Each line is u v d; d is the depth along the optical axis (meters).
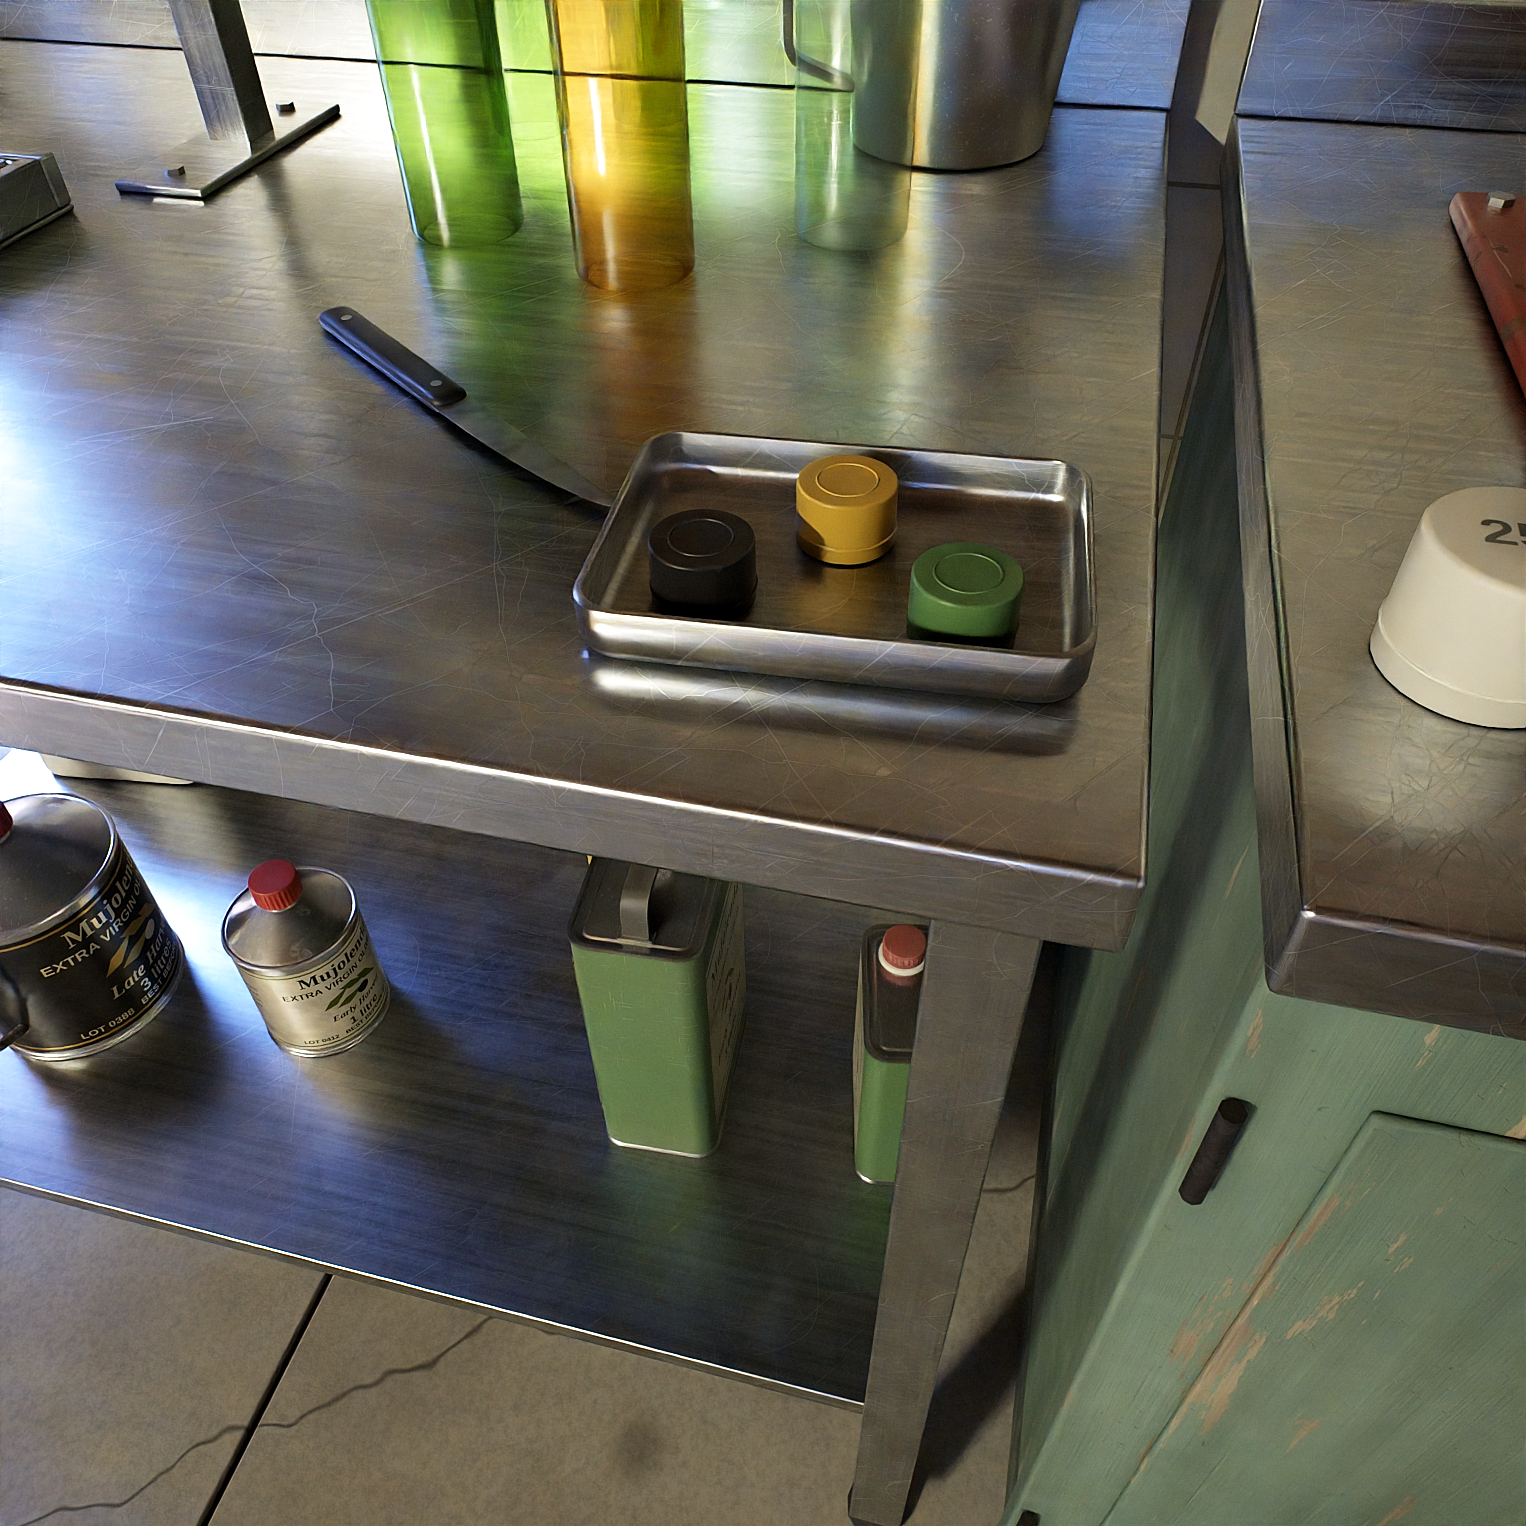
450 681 0.400
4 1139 0.983
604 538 0.421
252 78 0.767
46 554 0.455
